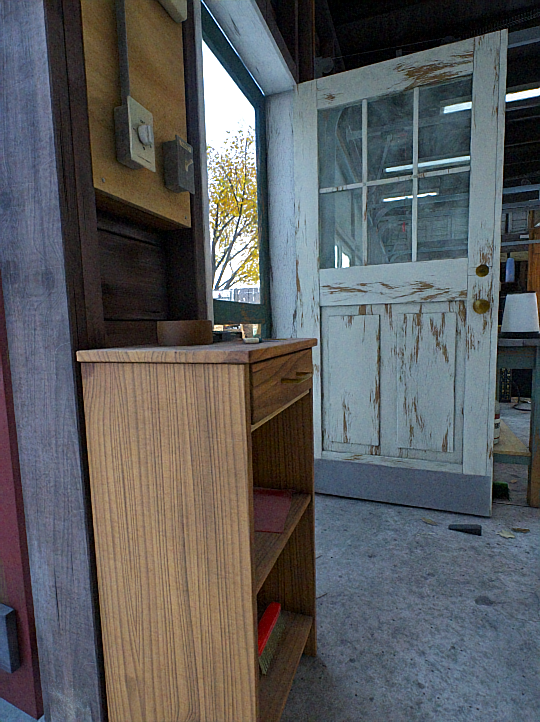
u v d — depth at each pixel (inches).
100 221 34.36
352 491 77.38
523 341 69.02
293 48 76.21
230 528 24.49
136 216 36.34
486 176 63.36
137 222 38.42
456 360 68.43
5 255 27.95
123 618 28.40
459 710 35.27
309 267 75.79
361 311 73.57
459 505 70.25
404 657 40.97
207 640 26.04
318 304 75.92
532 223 287.69
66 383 27.31
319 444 78.94
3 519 32.91
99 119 28.93
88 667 29.66
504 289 317.38
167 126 36.87
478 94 62.56
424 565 56.26
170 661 27.33
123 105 29.80
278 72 70.46
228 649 25.54
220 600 25.33
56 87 25.39
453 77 63.70
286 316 81.02
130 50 31.98
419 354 70.29
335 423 77.47
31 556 30.48
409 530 65.75
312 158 73.34
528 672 38.87
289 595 41.41
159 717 28.25
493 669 39.30
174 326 29.13
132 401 26.00
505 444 77.23
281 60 67.72
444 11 118.38
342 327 74.91
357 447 76.67
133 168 32.04
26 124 26.02
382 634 44.06
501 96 61.47
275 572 41.68
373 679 38.54
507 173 235.90
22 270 27.56
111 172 30.13
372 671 39.43
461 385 68.56
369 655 41.33
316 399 78.15
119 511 27.42
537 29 75.57
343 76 69.77
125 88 30.45
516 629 44.27
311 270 75.71
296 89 73.07
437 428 70.50
